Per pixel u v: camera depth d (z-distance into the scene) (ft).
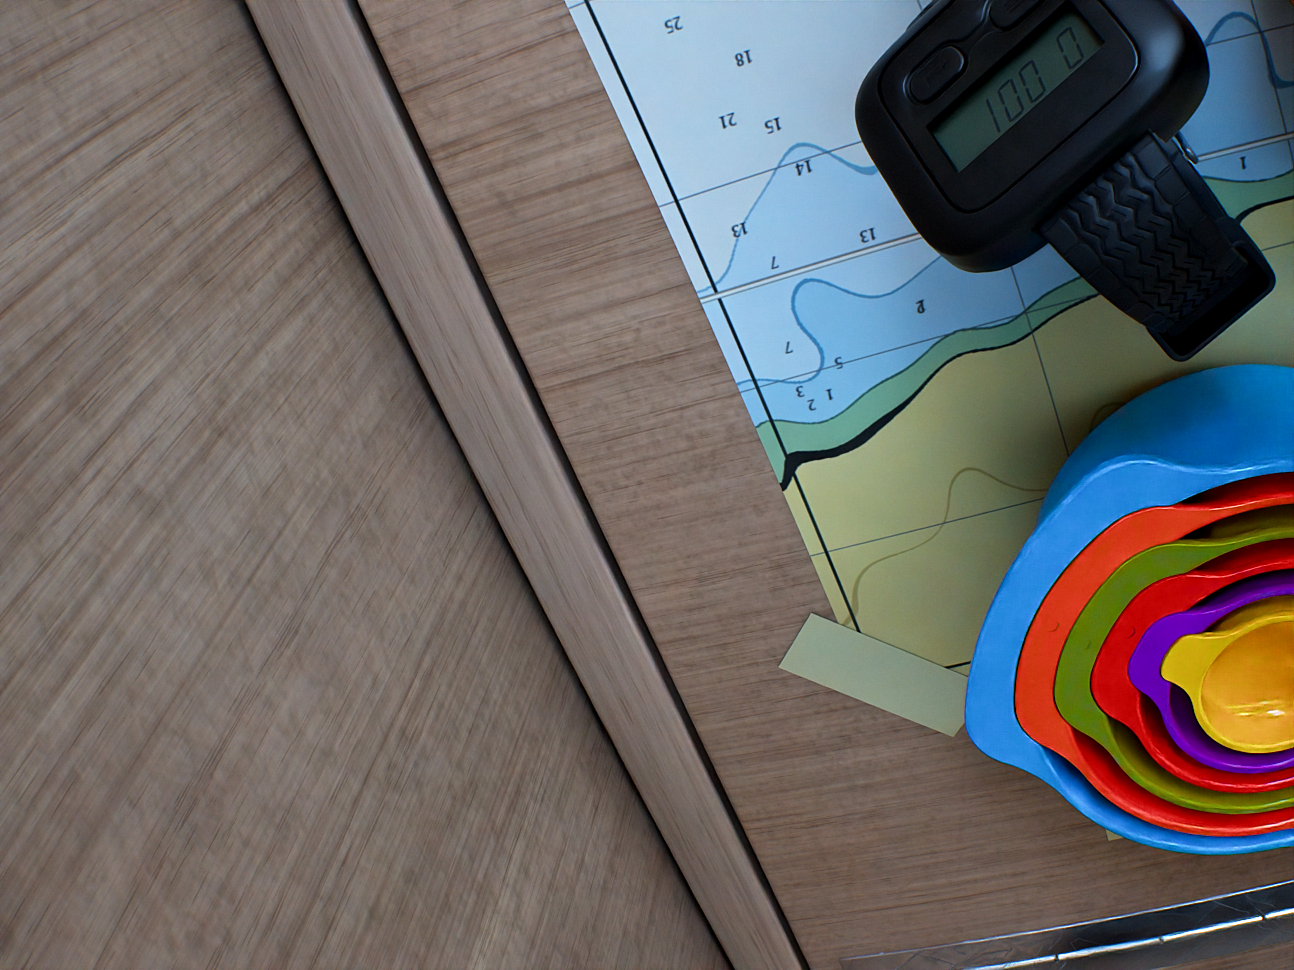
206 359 0.707
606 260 0.850
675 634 1.012
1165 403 0.774
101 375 0.622
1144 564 0.716
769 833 1.117
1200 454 0.706
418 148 0.838
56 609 0.562
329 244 0.852
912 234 0.801
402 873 0.777
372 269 0.900
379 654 0.811
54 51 0.618
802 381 0.872
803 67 0.755
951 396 0.858
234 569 0.694
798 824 1.105
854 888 1.139
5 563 0.537
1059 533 0.716
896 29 0.731
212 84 0.754
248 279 0.758
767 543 0.950
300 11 0.786
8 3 0.586
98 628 0.586
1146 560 0.714
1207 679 0.787
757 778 1.082
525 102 0.799
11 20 0.587
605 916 1.021
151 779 0.596
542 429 0.933
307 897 0.686
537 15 0.765
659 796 1.115
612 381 0.899
